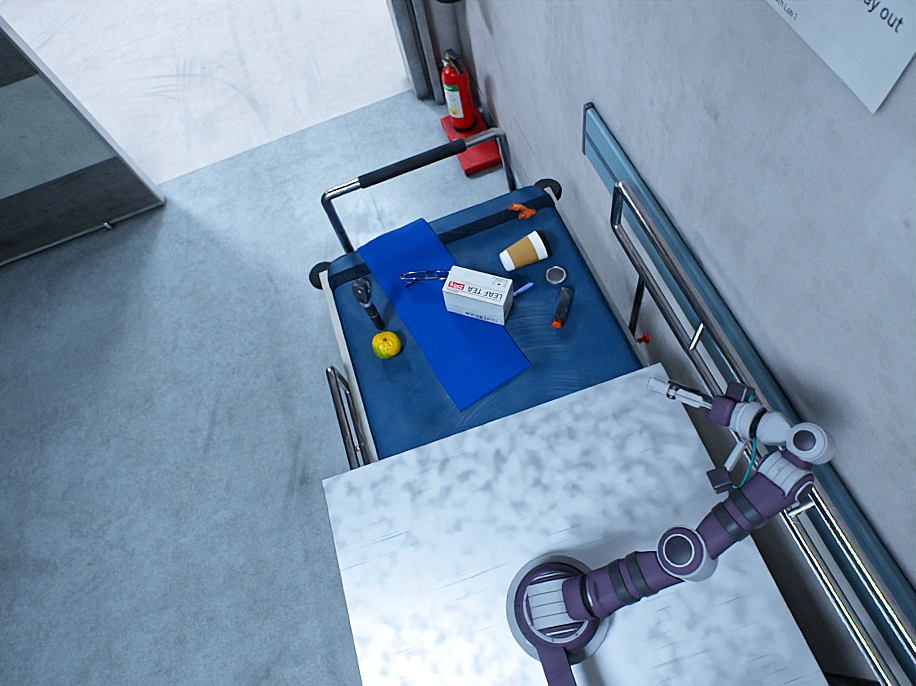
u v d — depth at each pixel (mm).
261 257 2483
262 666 1771
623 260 1569
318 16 3179
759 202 873
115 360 2362
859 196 677
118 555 1996
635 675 946
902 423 747
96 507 2088
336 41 3057
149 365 2326
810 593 1194
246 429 2135
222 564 1928
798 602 1269
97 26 3472
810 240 791
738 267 1002
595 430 1135
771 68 741
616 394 1161
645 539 1035
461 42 2568
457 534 1088
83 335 2445
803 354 907
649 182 1226
